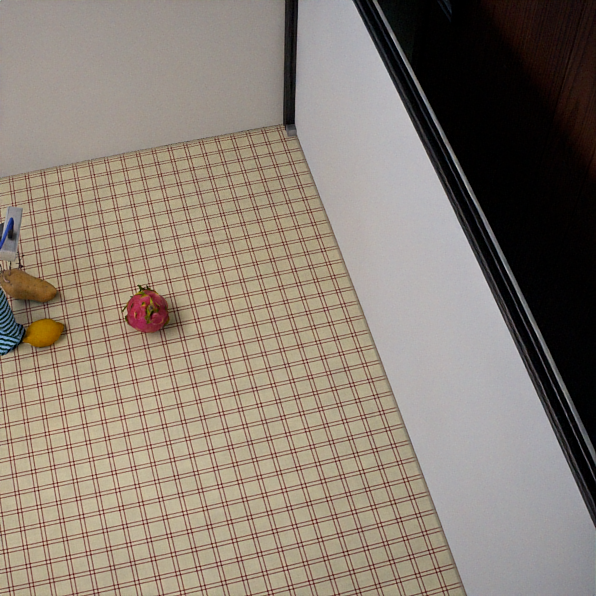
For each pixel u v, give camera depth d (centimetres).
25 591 157.7
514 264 173.0
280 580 160.2
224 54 197.2
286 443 174.2
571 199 147.0
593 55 130.7
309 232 200.4
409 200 148.1
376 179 162.8
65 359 182.6
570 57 137.2
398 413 178.0
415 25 196.9
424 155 137.2
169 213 202.4
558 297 159.1
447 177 125.0
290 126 214.2
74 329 186.3
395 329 170.3
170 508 166.8
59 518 165.2
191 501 167.7
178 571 160.6
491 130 169.3
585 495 102.5
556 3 136.6
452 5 169.9
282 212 203.1
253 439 174.5
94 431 174.6
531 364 110.0
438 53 183.6
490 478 137.3
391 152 151.7
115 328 186.7
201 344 185.2
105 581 159.2
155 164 209.8
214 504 167.5
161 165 209.6
